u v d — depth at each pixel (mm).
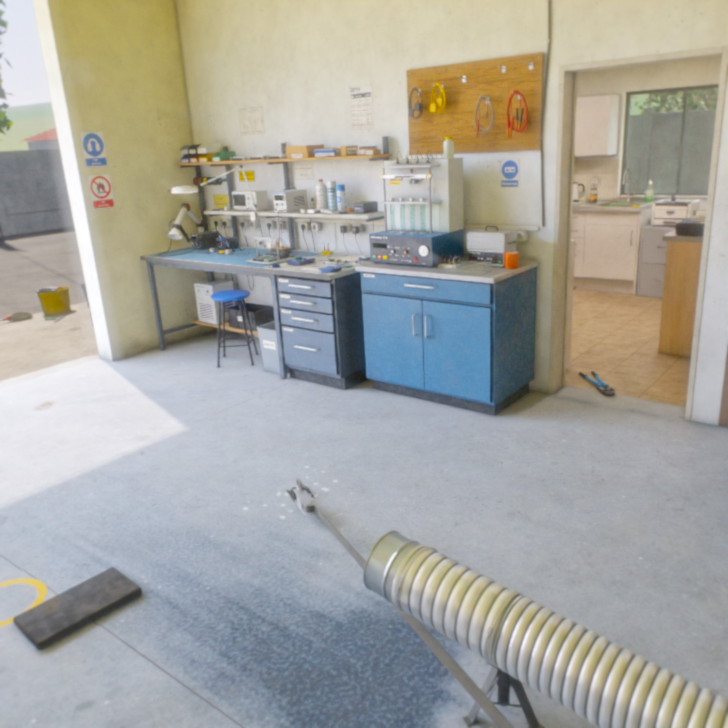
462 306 4094
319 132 5171
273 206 5702
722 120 3492
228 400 4767
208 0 5507
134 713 2139
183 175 6082
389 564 2105
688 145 15089
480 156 4394
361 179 5047
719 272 3702
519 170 4255
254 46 5337
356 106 4889
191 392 4967
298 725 2060
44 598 2725
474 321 4071
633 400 4365
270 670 2283
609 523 3021
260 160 5299
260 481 3582
